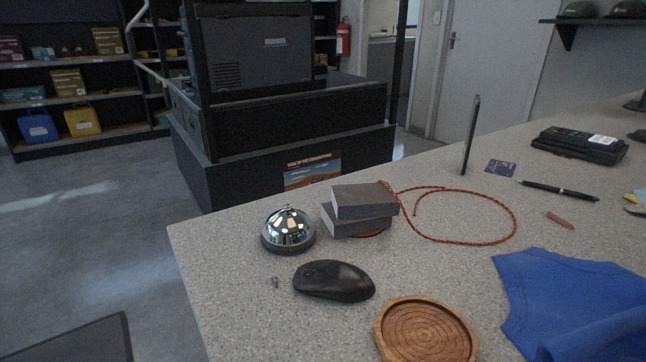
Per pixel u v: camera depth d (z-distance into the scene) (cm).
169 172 298.3
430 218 56.1
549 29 240.0
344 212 50.3
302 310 39.2
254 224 55.4
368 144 225.7
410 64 529.0
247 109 178.2
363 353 34.1
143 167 309.1
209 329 37.1
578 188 64.5
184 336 145.9
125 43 356.9
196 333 147.1
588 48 224.2
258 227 54.6
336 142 210.7
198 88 156.1
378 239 51.2
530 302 39.2
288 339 35.8
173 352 139.0
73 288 172.8
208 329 37.1
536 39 253.9
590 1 217.2
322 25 455.2
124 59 333.7
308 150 202.0
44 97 324.0
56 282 176.9
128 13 348.2
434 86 338.9
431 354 32.9
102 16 336.7
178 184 276.9
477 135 317.1
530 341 34.6
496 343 34.9
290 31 182.7
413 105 371.0
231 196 187.2
